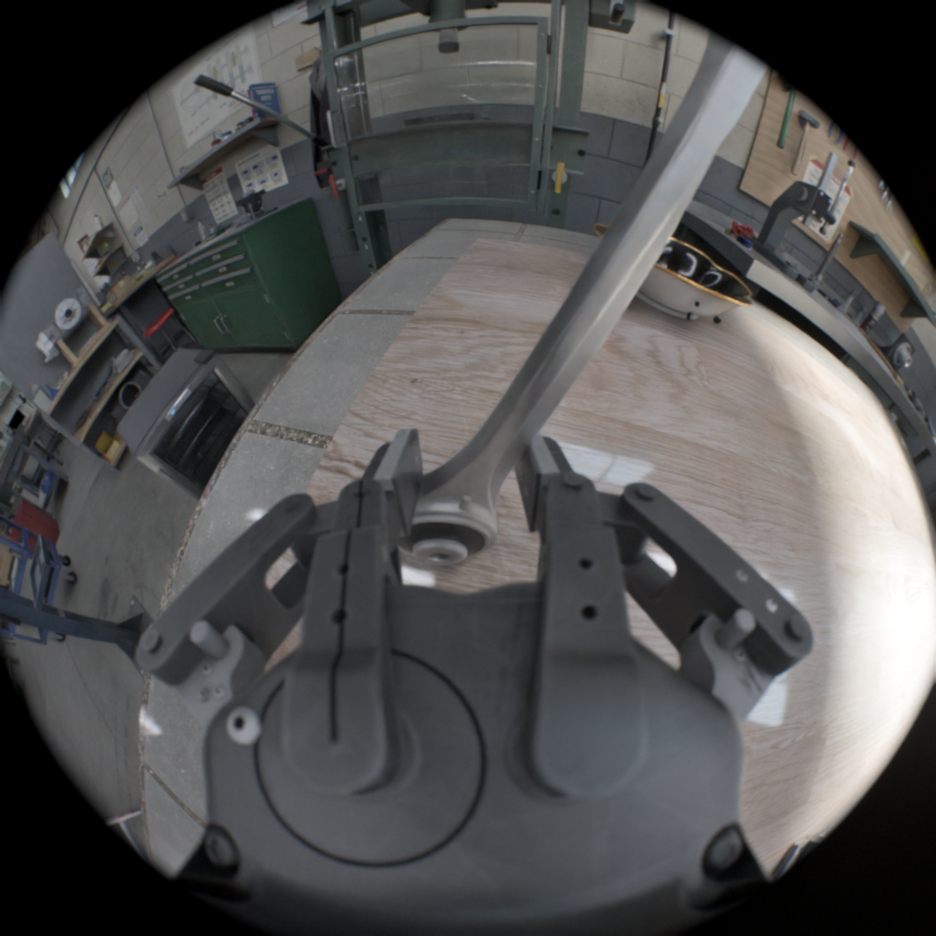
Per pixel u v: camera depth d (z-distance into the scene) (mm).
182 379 631
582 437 199
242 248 835
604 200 841
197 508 176
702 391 228
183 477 680
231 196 903
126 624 625
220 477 190
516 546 163
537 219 1026
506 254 366
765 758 71
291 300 1254
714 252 814
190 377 631
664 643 131
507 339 252
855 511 155
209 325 1334
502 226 462
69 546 819
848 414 240
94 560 820
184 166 560
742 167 395
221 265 888
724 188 529
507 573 156
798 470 184
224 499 180
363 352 252
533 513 84
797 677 97
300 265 1198
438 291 302
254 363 1525
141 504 1034
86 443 948
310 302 1403
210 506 177
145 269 1099
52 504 979
